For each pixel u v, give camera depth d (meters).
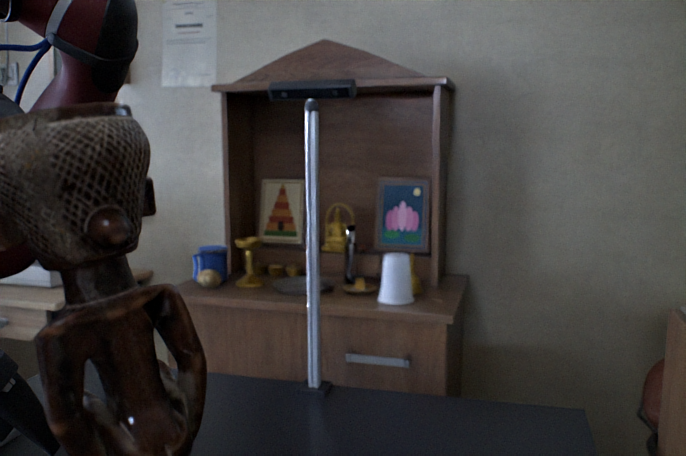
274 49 1.947
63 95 0.709
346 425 1.066
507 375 1.880
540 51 1.724
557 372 1.835
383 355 1.494
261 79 1.759
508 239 1.822
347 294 1.621
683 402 0.919
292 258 1.890
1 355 0.437
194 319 1.632
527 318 1.838
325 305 1.510
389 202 1.866
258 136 1.988
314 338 1.191
